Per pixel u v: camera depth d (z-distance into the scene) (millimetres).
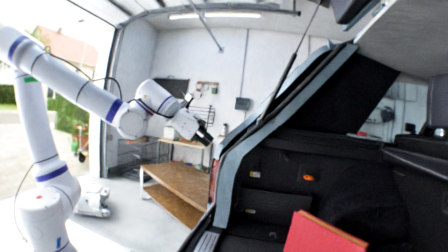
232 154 562
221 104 2935
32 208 291
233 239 552
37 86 425
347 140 572
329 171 632
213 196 639
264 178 679
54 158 484
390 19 315
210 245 491
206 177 1905
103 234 1161
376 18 340
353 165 613
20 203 280
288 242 434
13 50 263
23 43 282
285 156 611
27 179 1430
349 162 616
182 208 1658
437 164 259
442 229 276
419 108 2280
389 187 558
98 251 507
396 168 545
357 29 2027
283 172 665
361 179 596
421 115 2276
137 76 2799
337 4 445
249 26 2703
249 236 578
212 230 577
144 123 495
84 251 476
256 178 684
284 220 671
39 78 344
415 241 397
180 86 2997
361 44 478
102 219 1351
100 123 2137
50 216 334
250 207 634
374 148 568
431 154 349
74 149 2984
